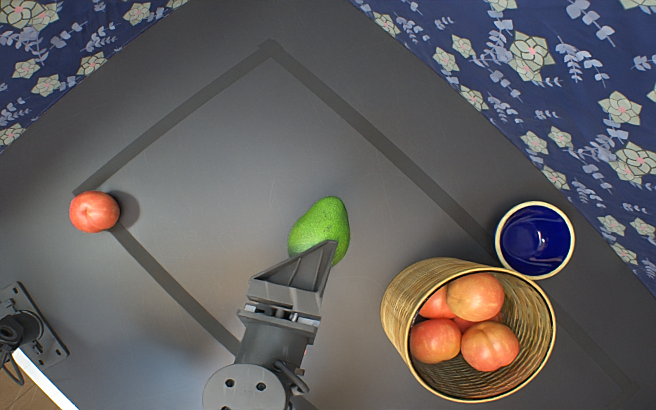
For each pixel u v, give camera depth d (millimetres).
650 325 700
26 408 1370
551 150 638
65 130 714
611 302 702
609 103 449
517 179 717
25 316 655
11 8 474
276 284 370
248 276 700
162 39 729
